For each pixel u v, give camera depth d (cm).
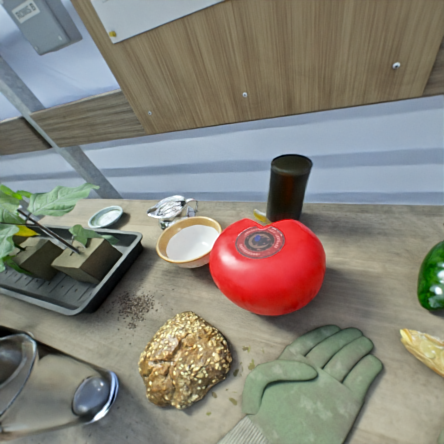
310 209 45.0
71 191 38.2
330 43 29.6
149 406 26.3
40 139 68.2
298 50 31.2
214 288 36.4
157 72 39.7
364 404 22.0
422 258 31.7
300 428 21.2
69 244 39.4
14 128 67.2
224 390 25.7
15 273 52.9
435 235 34.0
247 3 29.0
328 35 29.1
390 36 27.4
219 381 26.5
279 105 37.8
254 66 34.4
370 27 27.4
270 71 34.3
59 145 67.1
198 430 23.6
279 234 26.6
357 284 31.2
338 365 24.0
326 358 24.9
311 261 23.9
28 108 60.8
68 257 40.6
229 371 27.0
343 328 27.5
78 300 41.5
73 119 56.8
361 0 25.9
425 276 26.7
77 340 35.3
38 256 45.4
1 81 55.8
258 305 24.7
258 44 32.1
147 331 33.6
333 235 38.7
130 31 35.6
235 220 48.1
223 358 26.5
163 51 36.6
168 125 47.9
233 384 25.9
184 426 24.1
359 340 25.5
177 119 46.1
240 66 35.0
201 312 33.8
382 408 21.5
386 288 29.8
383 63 29.6
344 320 28.1
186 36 34.0
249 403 23.5
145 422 25.2
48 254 47.1
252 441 21.5
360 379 22.8
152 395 25.7
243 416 23.6
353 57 30.0
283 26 29.7
